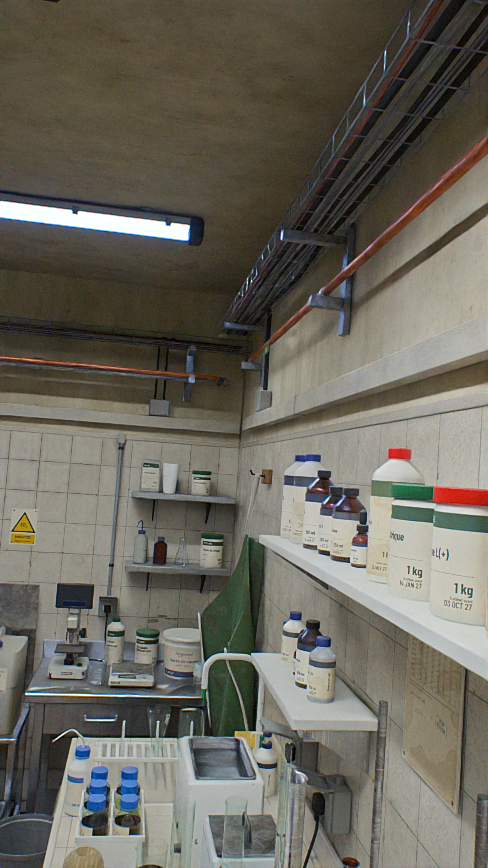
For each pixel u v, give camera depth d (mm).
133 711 2963
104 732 2939
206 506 3611
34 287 3534
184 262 3174
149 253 3077
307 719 1381
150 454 3583
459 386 1197
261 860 1364
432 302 1339
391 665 1385
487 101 1179
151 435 3593
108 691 2979
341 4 1382
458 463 1169
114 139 2024
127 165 2192
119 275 3468
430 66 1110
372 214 1753
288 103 1761
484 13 974
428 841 1166
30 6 1456
